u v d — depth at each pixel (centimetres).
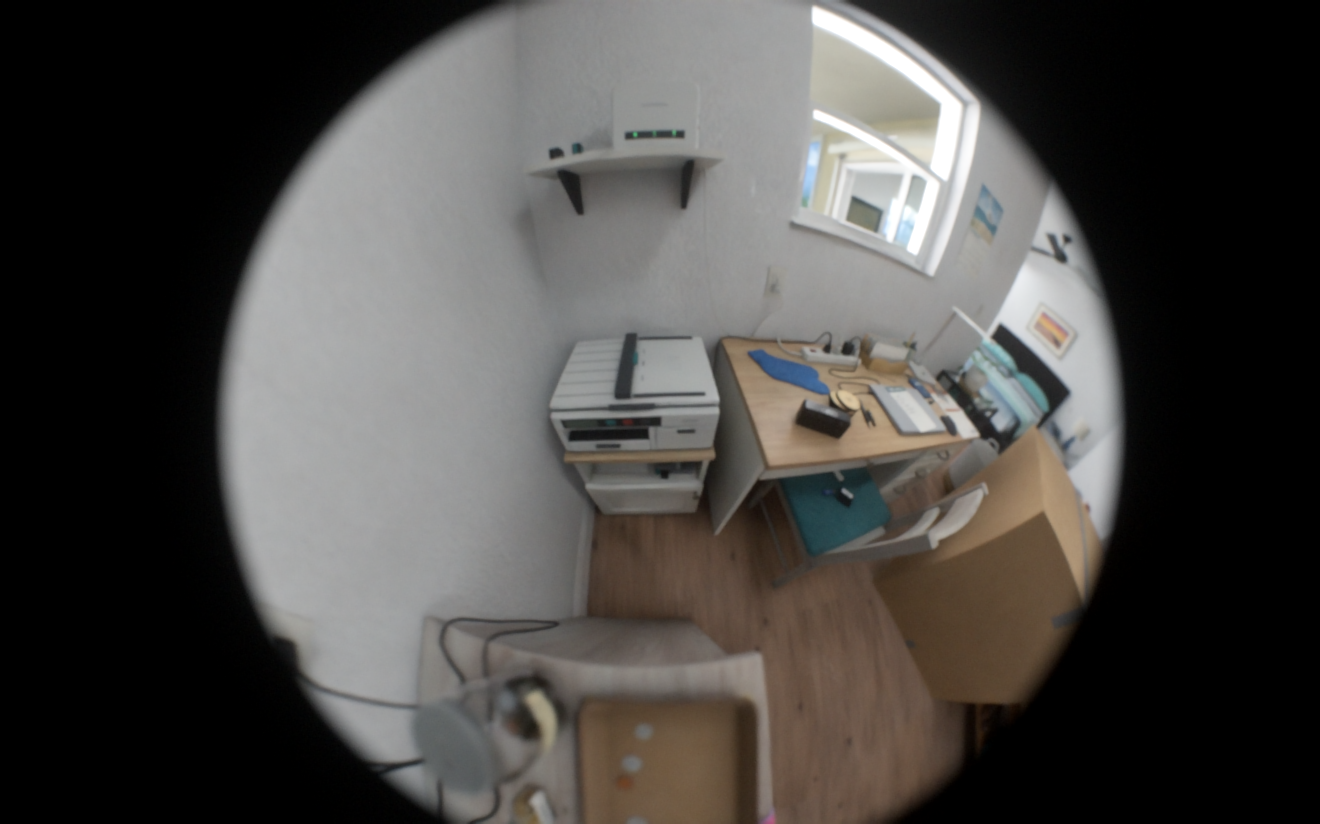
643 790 7.3
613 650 28.1
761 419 57.2
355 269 10.0
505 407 49.1
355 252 9.1
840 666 60.0
